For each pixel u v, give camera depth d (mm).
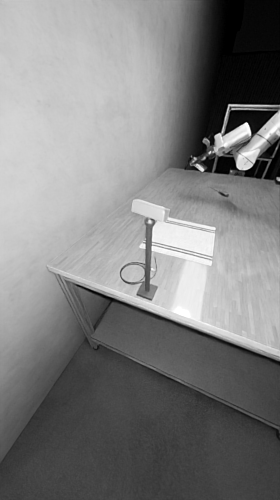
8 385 733
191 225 945
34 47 505
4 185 525
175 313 518
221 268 678
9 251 591
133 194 1397
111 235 840
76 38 616
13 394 771
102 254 722
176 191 1387
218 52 3271
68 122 674
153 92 1263
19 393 803
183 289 588
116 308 1219
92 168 868
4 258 582
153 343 1038
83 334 1227
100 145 879
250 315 517
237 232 904
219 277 639
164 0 1082
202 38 2060
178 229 906
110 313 1187
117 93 897
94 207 966
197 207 1146
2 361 676
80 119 723
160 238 831
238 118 3969
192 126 2822
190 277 634
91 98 748
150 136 1412
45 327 850
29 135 555
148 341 1047
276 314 523
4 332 652
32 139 566
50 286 810
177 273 648
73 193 794
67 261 680
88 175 855
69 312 1003
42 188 644
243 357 994
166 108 1577
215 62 3251
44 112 579
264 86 3635
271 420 787
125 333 1081
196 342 1052
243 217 1050
